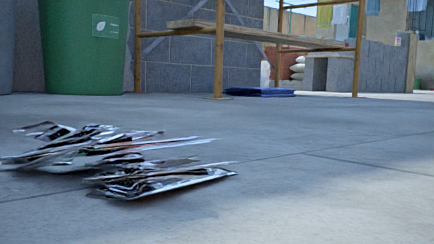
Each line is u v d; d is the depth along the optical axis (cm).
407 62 609.1
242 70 356.2
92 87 213.4
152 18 289.1
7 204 34.0
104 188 35.1
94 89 214.1
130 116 111.4
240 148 65.3
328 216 33.6
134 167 35.2
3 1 181.0
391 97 357.3
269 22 1300.0
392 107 199.8
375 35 1072.6
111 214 32.3
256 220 32.0
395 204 37.8
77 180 42.3
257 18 363.0
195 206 34.9
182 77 312.3
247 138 76.9
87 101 167.2
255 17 360.3
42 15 212.1
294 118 122.7
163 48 297.9
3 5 181.3
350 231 30.5
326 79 518.2
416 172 52.1
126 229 29.2
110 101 172.9
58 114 109.8
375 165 55.6
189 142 43.7
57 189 38.8
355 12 1114.2
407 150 69.4
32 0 233.8
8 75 190.4
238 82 354.4
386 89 575.0
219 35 220.5
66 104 146.6
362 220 33.0
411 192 42.2
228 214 33.1
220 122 104.1
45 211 32.6
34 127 37.5
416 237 29.8
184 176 40.2
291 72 556.5
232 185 42.2
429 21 1299.0
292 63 556.2
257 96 286.3
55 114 109.5
